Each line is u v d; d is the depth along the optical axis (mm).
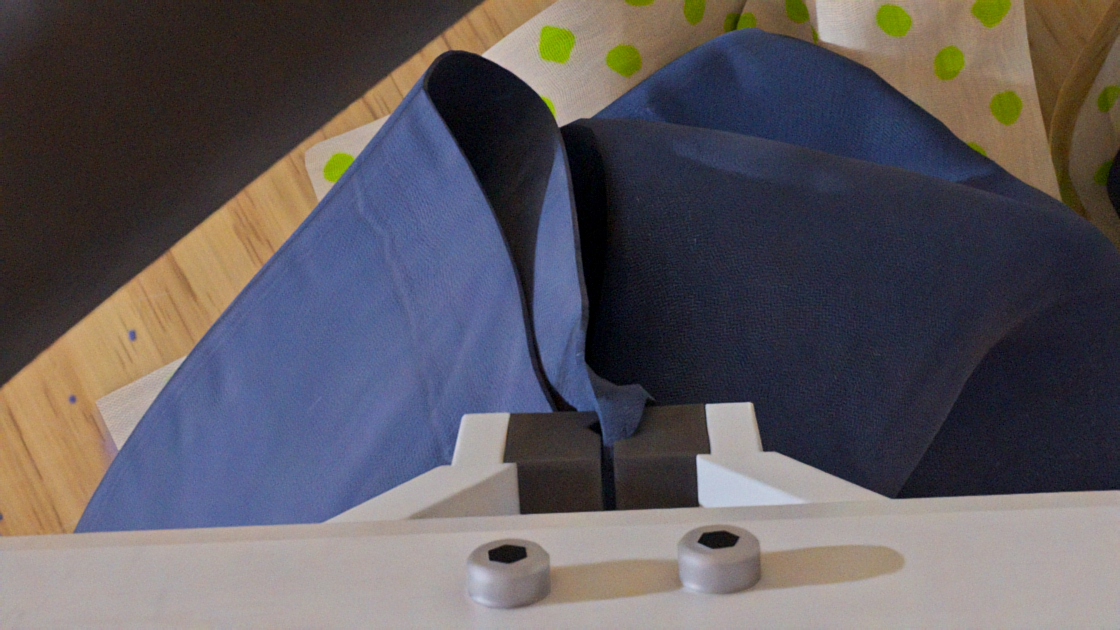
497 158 312
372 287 275
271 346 289
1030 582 129
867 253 283
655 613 128
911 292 284
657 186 285
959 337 288
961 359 290
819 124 338
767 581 132
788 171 289
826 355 276
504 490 178
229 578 137
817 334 276
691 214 282
